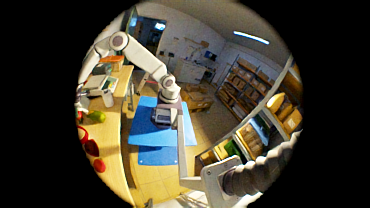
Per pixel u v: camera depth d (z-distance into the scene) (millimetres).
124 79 593
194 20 1886
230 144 856
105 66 407
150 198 480
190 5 1037
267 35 769
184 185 123
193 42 2597
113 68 577
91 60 99
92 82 291
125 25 1031
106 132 252
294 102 545
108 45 119
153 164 863
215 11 1023
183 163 190
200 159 1092
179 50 2657
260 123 690
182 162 191
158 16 1398
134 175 620
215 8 895
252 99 2153
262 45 1307
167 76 365
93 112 221
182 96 1991
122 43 145
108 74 486
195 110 2094
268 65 1735
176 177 843
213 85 4078
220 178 55
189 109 1840
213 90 3807
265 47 1272
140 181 612
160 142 486
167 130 578
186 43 2537
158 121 520
